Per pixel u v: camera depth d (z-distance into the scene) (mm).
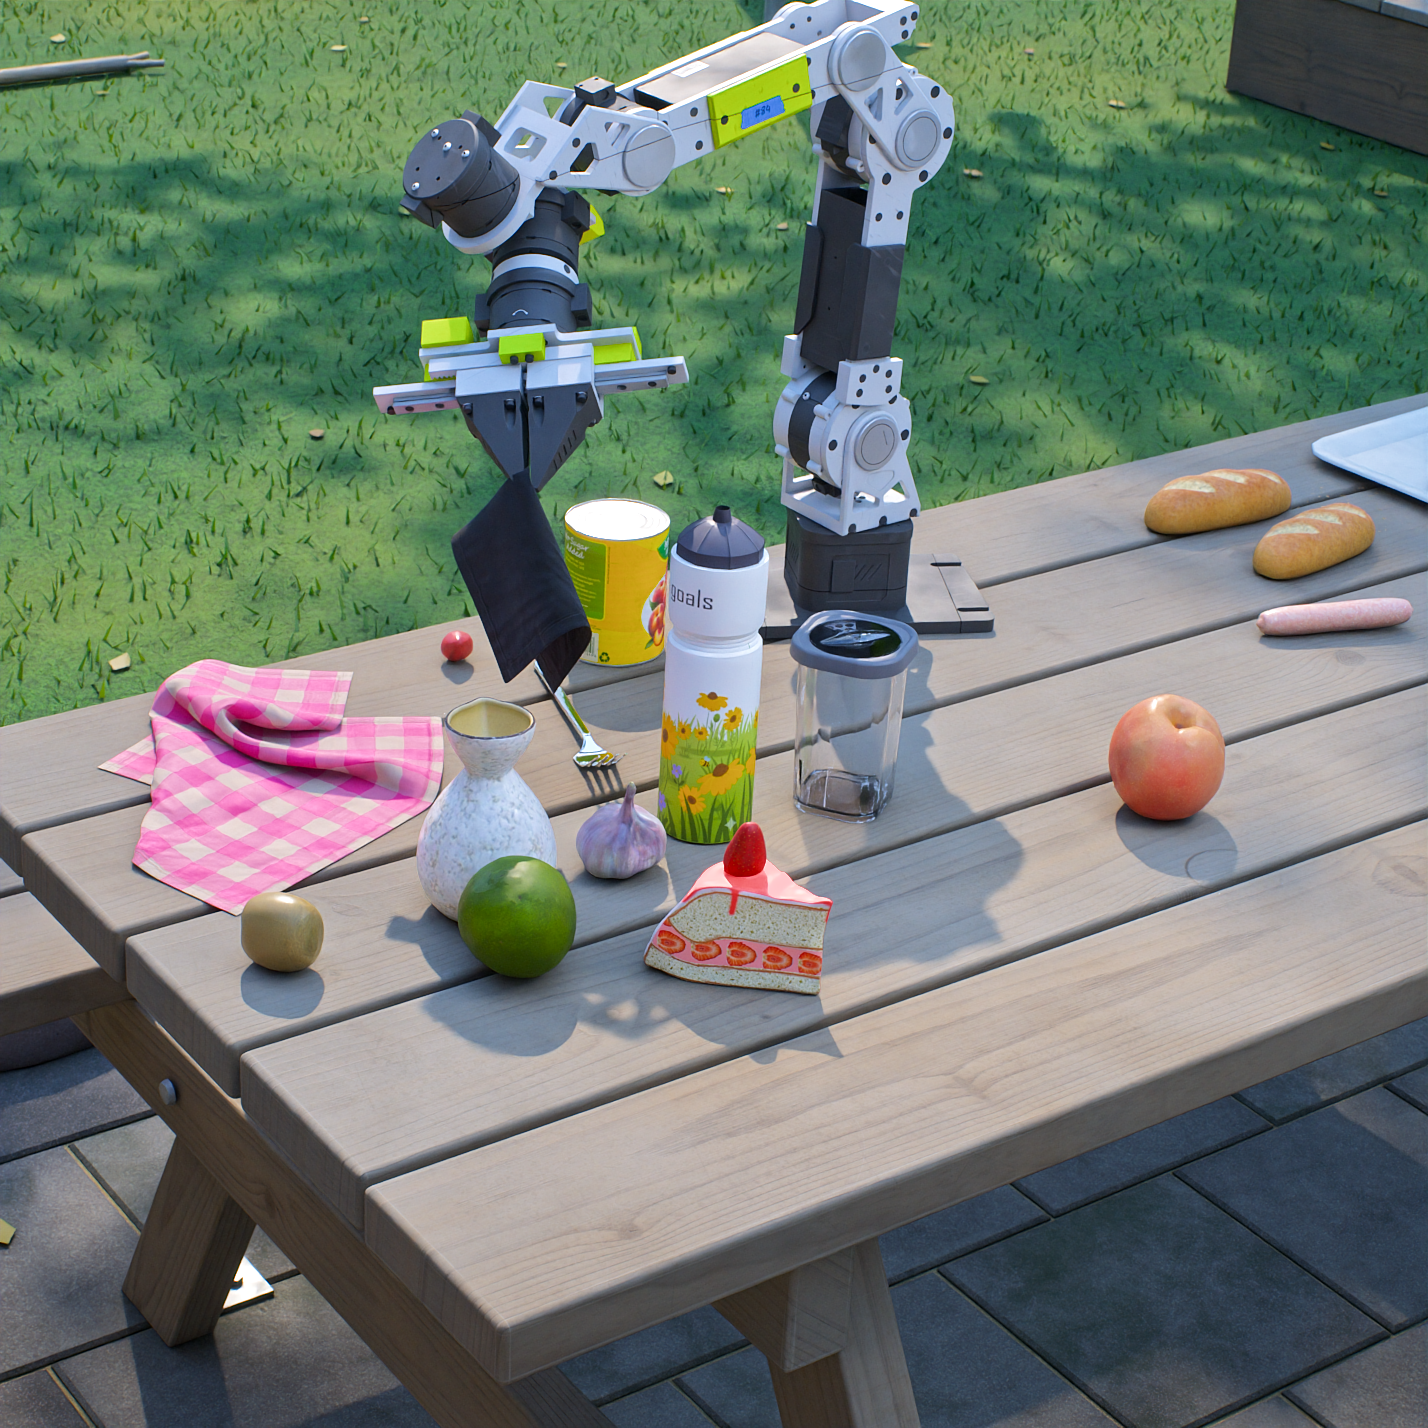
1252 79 6762
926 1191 1618
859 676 1898
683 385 4864
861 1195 1587
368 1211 1565
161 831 1880
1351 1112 3024
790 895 1738
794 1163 1603
